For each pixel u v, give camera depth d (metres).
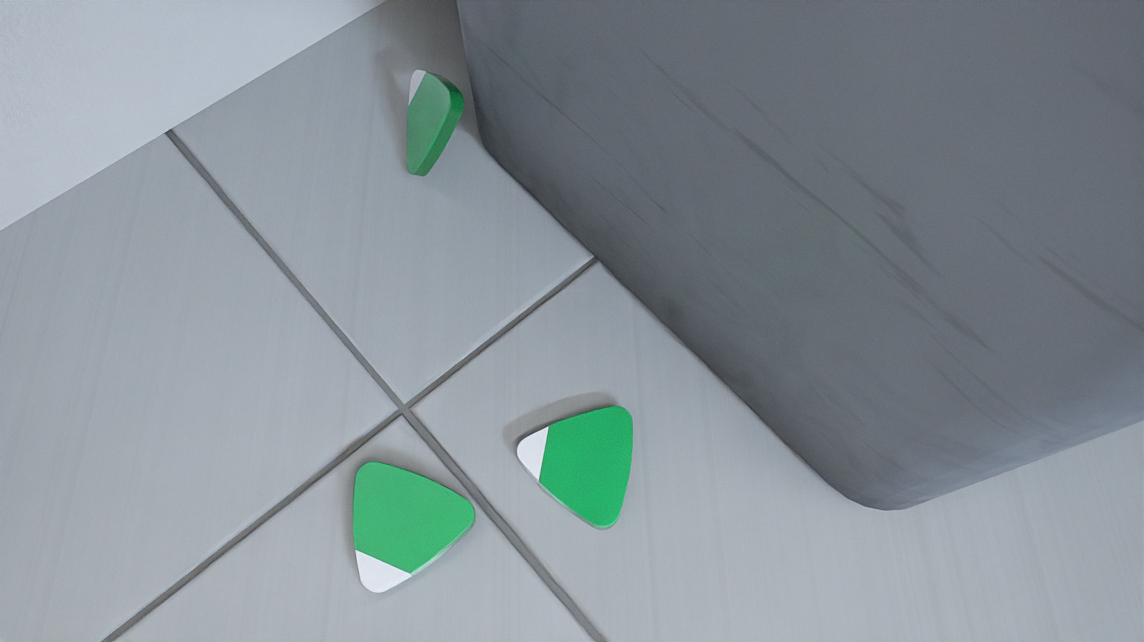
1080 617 0.304
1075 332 0.168
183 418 0.328
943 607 0.305
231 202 0.373
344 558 0.307
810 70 0.179
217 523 0.311
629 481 0.322
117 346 0.341
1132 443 0.333
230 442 0.325
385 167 0.381
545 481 0.314
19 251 0.358
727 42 0.195
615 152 0.278
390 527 0.303
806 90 0.185
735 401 0.337
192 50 0.364
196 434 0.326
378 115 0.394
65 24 0.316
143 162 0.379
